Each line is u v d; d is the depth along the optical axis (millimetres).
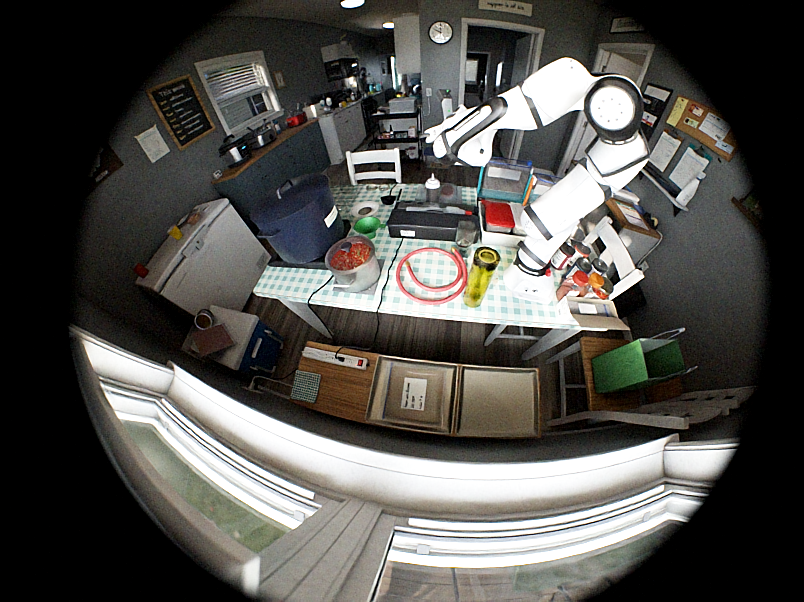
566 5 751
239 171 1424
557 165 2535
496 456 510
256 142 1637
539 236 476
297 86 2088
